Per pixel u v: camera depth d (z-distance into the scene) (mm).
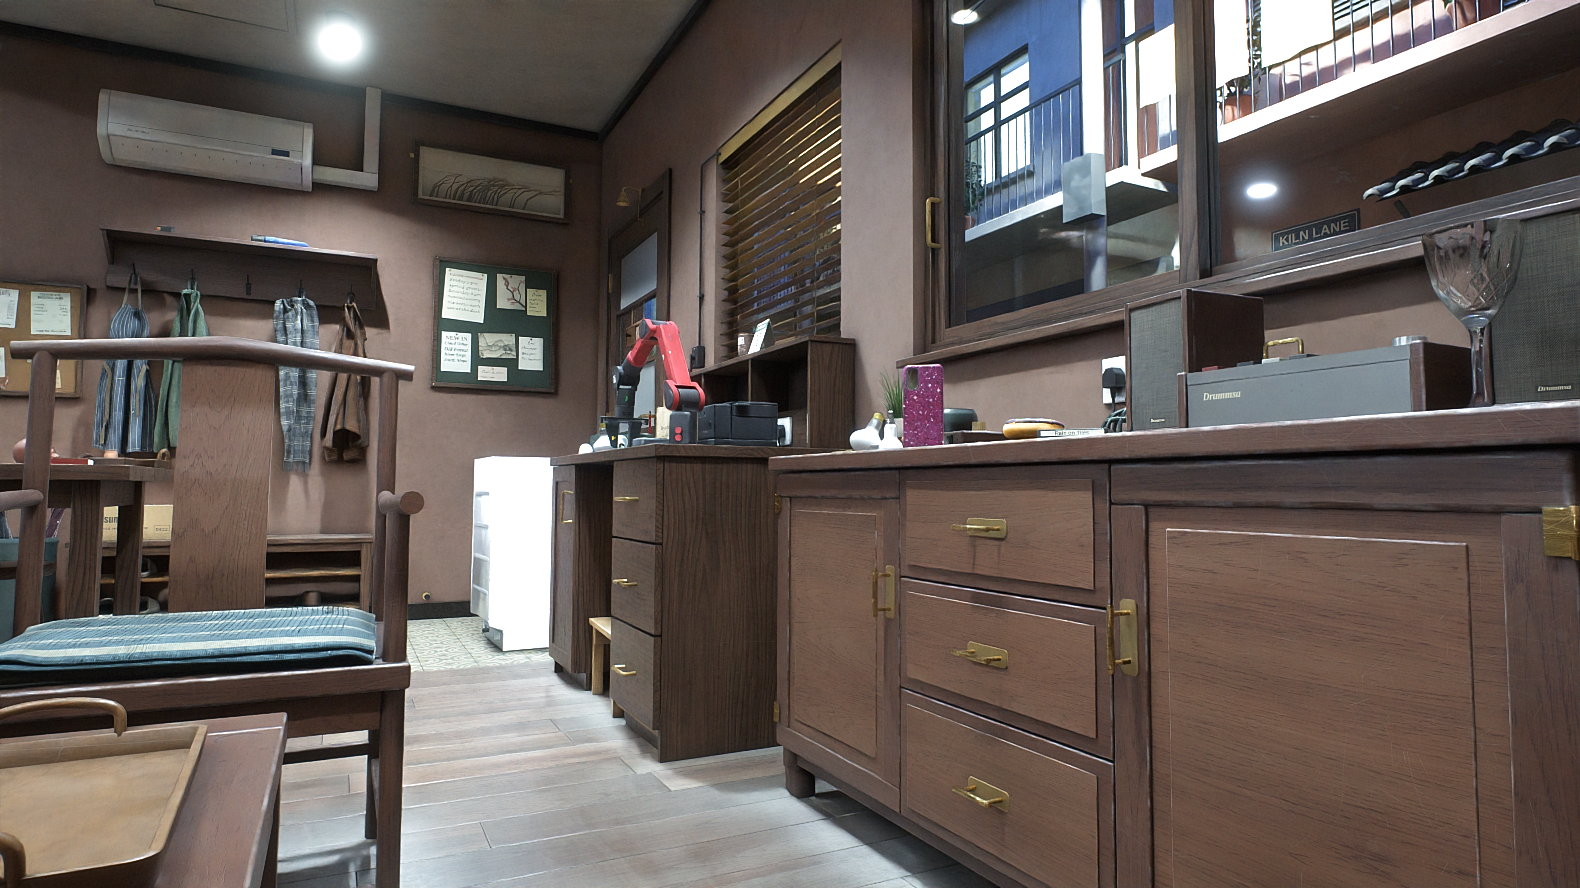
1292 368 1022
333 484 4445
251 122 4184
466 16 3878
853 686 1723
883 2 2470
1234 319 1249
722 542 2319
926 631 1505
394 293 4622
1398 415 831
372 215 4593
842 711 1756
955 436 1659
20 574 1501
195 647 1245
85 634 1307
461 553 4705
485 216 4855
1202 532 1040
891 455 1592
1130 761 1117
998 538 1350
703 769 2165
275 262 4358
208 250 4231
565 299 5033
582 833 1759
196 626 1391
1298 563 934
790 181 3051
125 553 2802
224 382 1679
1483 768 779
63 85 4025
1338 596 896
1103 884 1148
